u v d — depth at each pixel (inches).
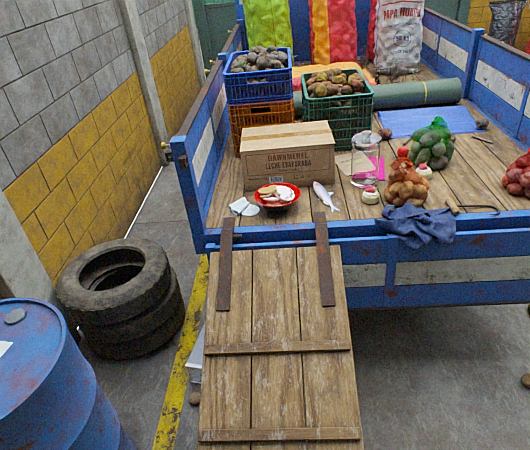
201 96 80.62
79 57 108.81
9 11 82.18
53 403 48.80
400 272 69.00
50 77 95.01
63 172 98.07
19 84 83.93
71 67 104.49
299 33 154.45
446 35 121.44
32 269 80.99
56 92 97.10
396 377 81.13
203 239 69.73
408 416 74.45
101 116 119.46
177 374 86.58
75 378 53.07
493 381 78.47
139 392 83.90
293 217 70.78
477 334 87.67
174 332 94.48
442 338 87.69
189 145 67.36
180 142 59.55
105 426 60.16
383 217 68.17
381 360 84.66
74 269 88.15
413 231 64.08
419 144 77.81
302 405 53.12
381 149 89.31
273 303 60.91
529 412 72.95
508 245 65.36
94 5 119.48
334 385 54.01
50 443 49.50
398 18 123.04
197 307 102.28
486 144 86.35
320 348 56.03
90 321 80.82
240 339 58.54
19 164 82.49
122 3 136.85
